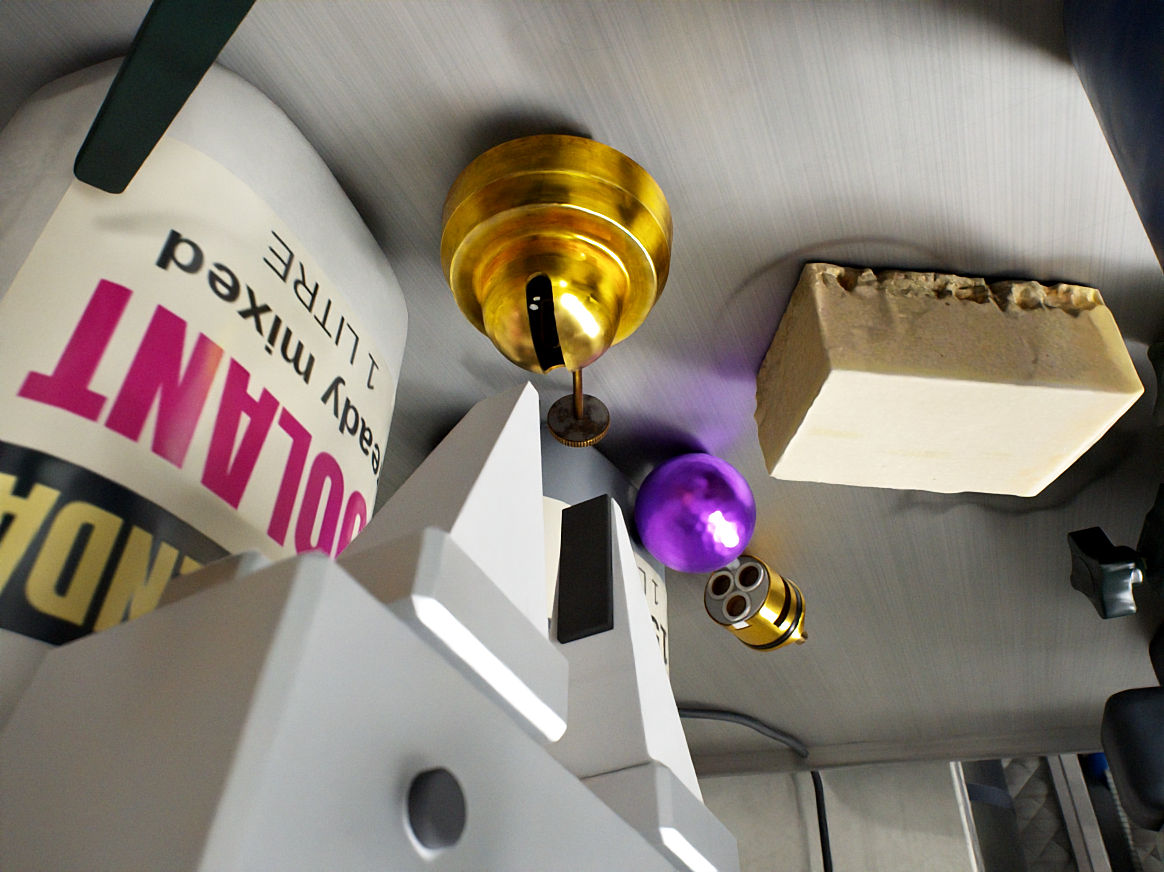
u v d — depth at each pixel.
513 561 0.109
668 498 0.279
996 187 0.206
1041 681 0.471
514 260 0.185
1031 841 1.895
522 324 0.184
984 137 0.195
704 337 0.253
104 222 0.148
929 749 0.561
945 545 0.350
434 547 0.086
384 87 0.190
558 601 0.154
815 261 0.227
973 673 0.465
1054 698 0.492
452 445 0.132
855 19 0.174
